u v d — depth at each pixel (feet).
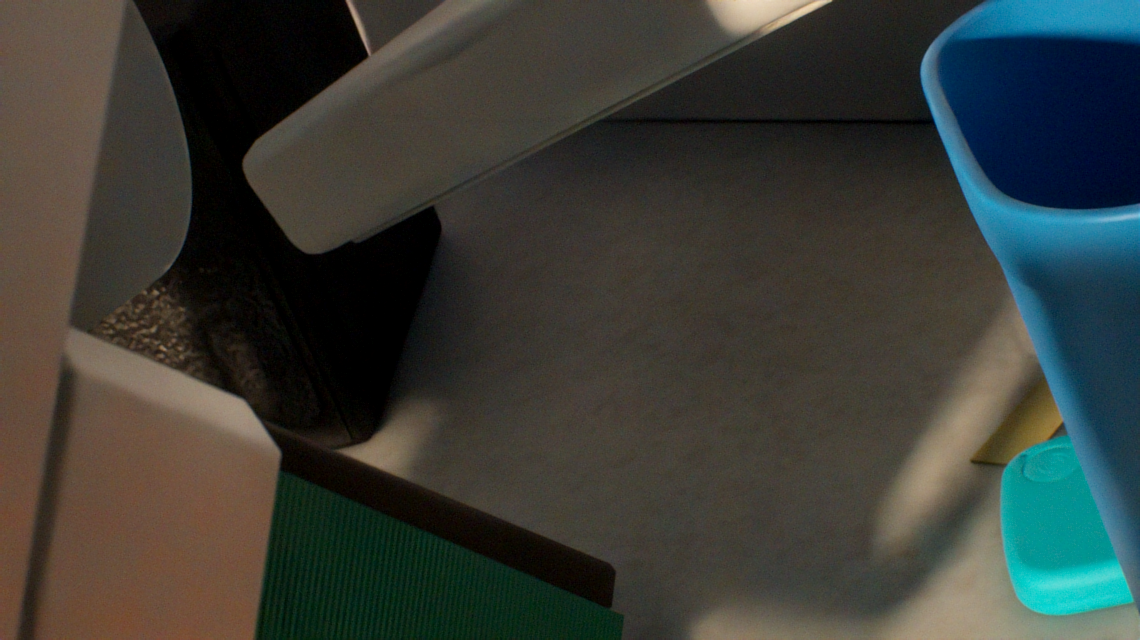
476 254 1.684
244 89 1.428
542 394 1.472
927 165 1.560
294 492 0.245
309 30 1.562
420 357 1.575
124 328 1.462
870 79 1.626
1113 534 0.846
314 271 1.469
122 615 0.204
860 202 1.548
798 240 1.532
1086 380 0.775
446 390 1.521
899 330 1.388
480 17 1.135
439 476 1.428
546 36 1.108
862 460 1.283
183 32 1.373
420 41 1.185
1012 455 1.233
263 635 0.240
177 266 1.437
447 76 1.167
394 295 1.590
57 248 0.165
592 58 1.097
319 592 0.249
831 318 1.429
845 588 1.187
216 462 0.215
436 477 1.428
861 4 1.599
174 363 1.471
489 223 1.723
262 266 1.433
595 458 1.383
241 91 1.423
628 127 1.787
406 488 0.275
